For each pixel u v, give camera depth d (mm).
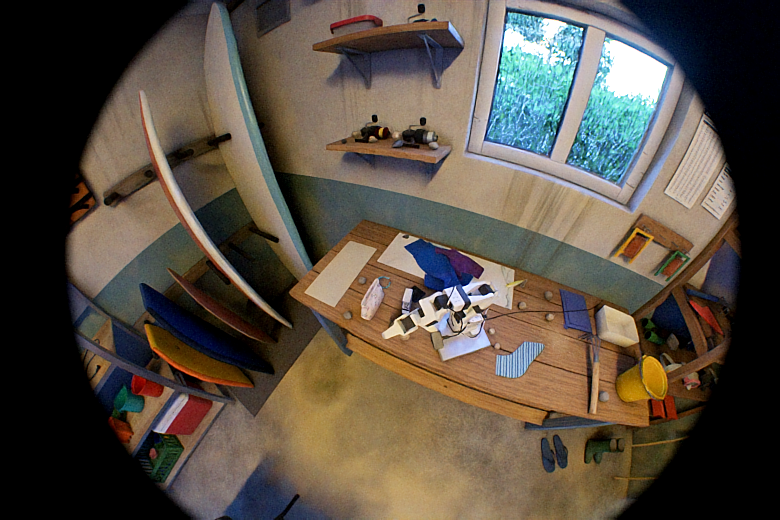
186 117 582
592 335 542
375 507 662
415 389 1225
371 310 649
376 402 1153
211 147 774
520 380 513
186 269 865
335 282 785
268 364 1258
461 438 977
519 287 784
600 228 561
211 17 281
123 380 439
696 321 294
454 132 613
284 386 1165
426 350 600
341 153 875
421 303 434
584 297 734
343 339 1179
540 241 731
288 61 603
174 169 642
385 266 859
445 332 630
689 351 446
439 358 580
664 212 376
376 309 689
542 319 668
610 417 365
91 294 316
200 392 739
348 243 960
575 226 613
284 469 760
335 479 769
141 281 598
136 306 574
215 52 388
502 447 906
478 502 664
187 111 571
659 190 355
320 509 613
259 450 811
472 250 933
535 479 709
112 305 433
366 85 598
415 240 984
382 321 672
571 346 576
